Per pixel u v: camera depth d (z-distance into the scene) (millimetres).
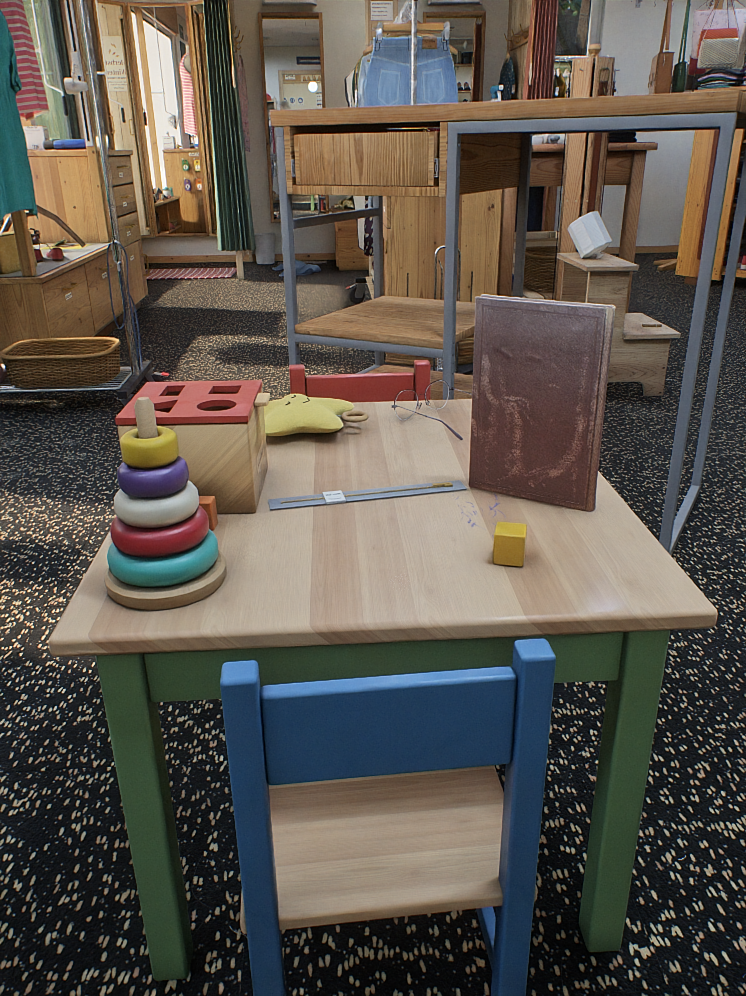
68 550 1953
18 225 3043
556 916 1012
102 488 2309
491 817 800
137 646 720
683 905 1025
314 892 723
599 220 2974
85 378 2864
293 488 1020
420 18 6279
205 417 901
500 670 628
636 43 6441
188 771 1254
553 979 937
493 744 646
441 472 1064
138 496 738
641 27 6398
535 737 640
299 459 1115
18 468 2463
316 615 742
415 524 919
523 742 641
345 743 629
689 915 1012
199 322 4510
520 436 954
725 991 923
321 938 988
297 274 6128
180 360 3702
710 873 1069
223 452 918
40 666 1515
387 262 3221
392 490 1003
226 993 926
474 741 643
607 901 931
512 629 737
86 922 1013
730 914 1013
